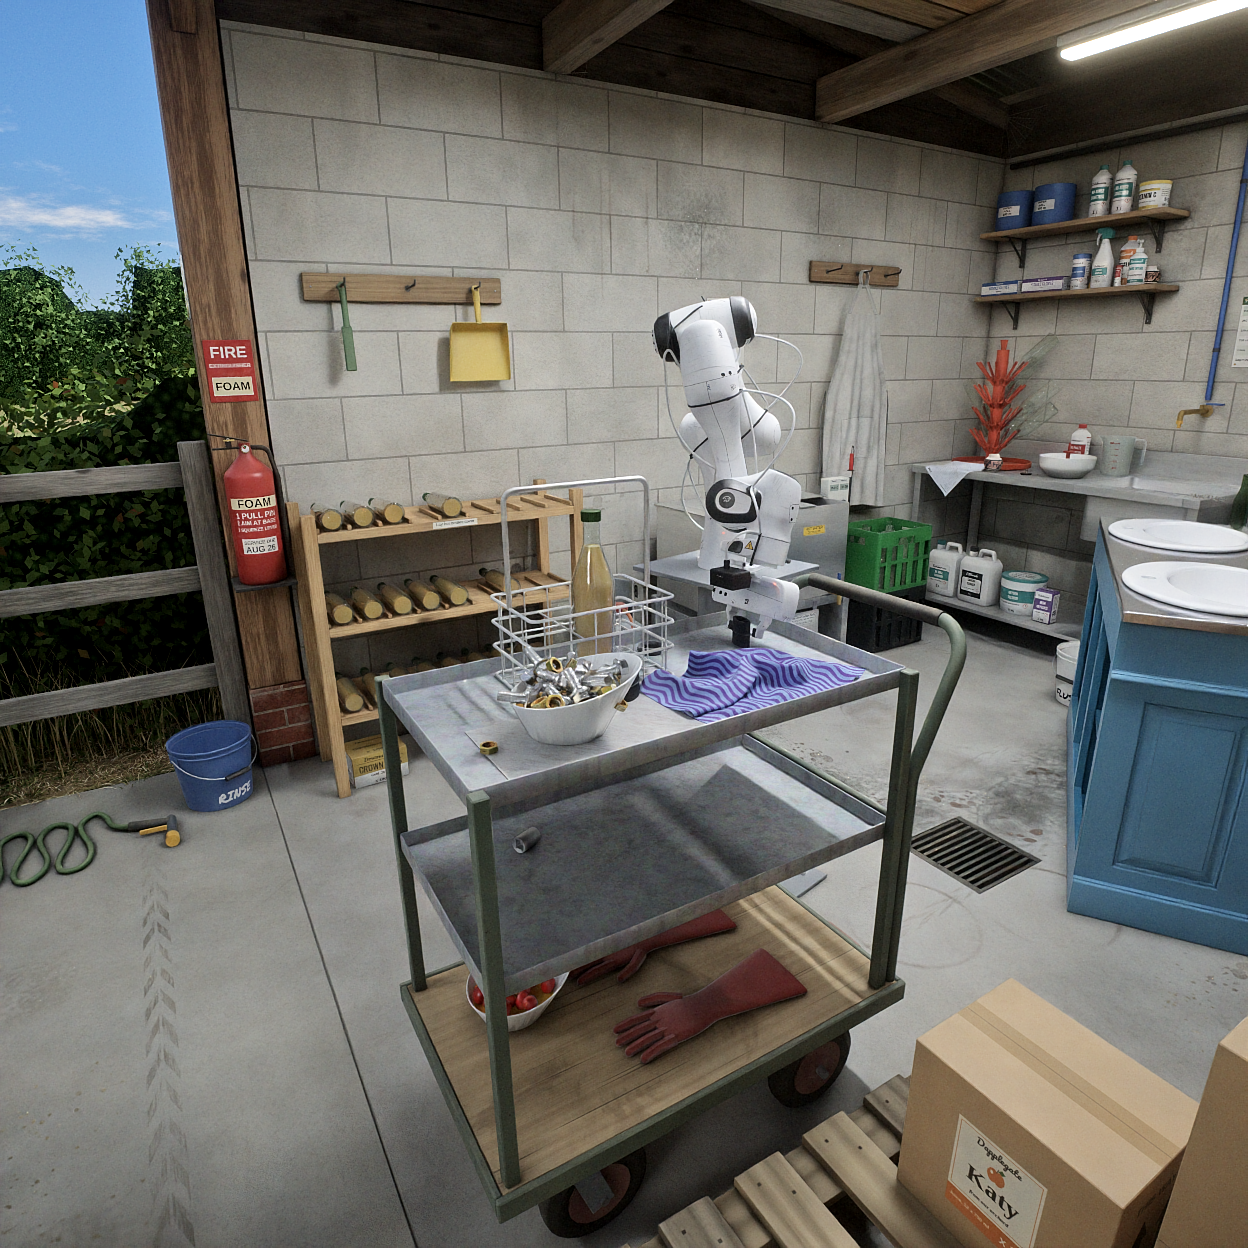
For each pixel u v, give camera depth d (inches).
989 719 129.67
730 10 125.65
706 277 135.30
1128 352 150.30
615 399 132.40
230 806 106.96
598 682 44.16
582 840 57.21
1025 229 154.91
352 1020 71.24
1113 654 76.50
